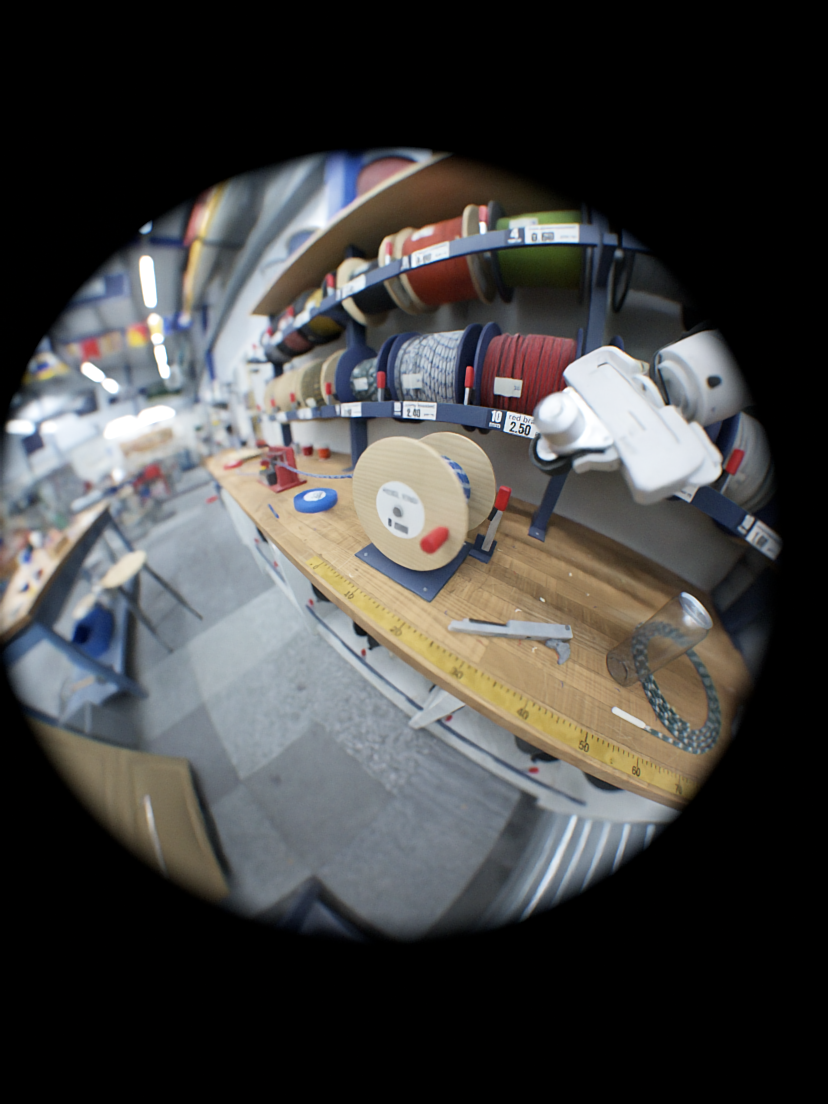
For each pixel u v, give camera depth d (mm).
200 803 340
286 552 428
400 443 237
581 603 290
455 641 259
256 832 319
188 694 744
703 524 218
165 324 1576
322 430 1244
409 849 330
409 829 400
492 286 289
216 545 1895
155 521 2450
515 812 388
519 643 247
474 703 201
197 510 2669
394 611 303
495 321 401
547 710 167
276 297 564
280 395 854
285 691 879
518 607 298
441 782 555
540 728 152
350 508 572
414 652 249
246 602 1332
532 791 410
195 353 3780
